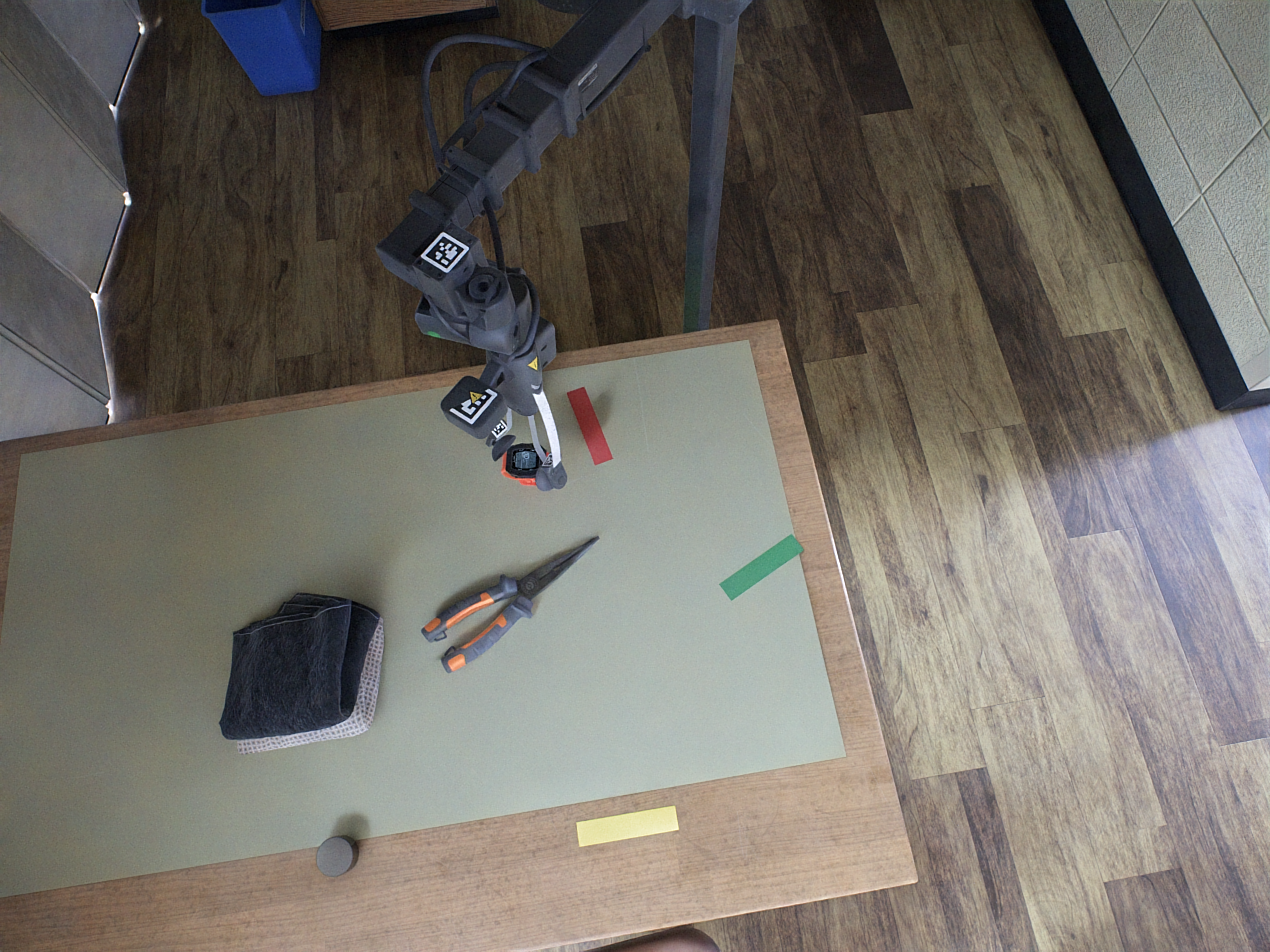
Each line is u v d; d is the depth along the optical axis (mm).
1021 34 2274
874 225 2065
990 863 1555
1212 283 1826
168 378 1970
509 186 2139
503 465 1008
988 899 1534
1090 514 1788
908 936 1516
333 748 954
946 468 1835
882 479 1830
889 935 1518
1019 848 1562
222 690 980
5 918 900
